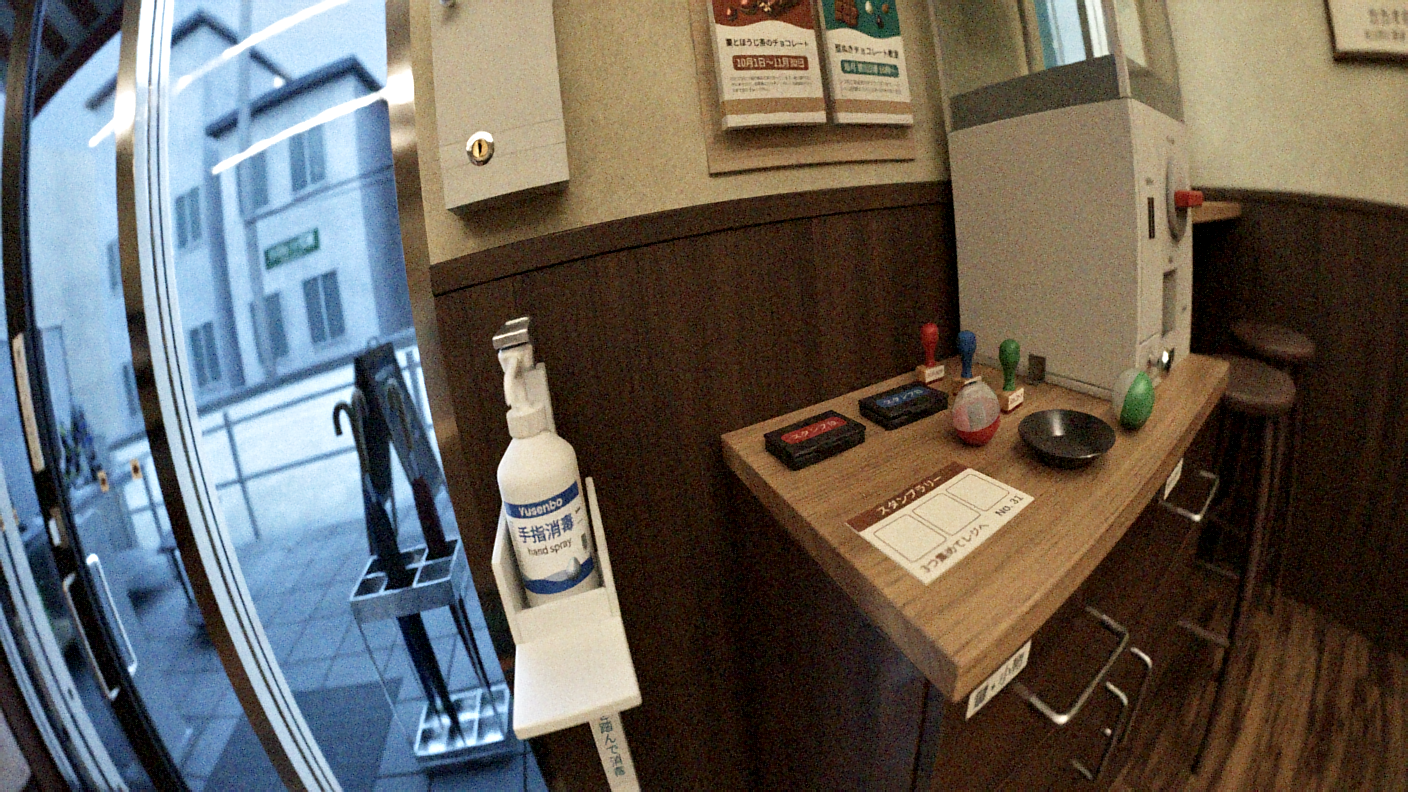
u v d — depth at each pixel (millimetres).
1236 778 412
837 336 665
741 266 605
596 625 389
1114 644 362
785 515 453
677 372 599
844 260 652
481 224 511
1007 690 273
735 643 688
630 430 590
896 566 323
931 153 693
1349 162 346
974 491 378
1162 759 590
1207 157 864
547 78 456
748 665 673
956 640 245
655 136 560
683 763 697
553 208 535
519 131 456
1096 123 402
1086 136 420
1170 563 417
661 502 617
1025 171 524
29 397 248
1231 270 847
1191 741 570
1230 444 902
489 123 445
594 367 566
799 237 625
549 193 531
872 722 333
